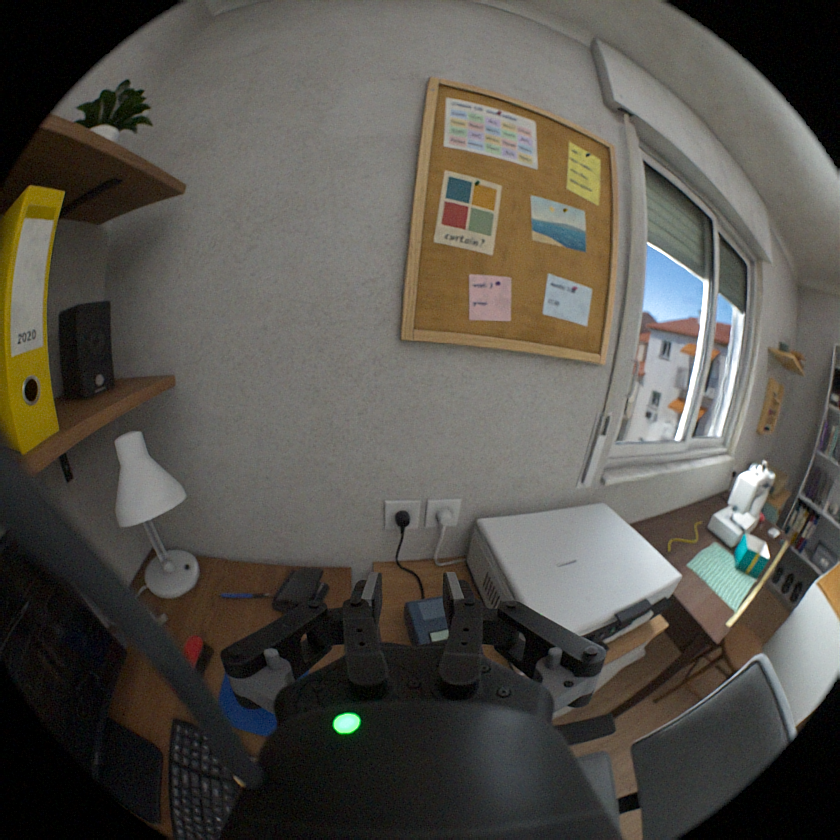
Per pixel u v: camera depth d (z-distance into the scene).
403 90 0.361
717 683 0.578
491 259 0.526
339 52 0.279
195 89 0.222
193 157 0.324
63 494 0.277
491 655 0.497
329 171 0.419
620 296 0.616
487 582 0.612
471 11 0.224
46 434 0.148
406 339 0.547
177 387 0.499
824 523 0.629
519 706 0.056
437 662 0.081
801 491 0.924
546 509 0.802
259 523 0.647
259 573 0.633
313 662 0.097
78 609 0.159
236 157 0.357
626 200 0.522
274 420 0.571
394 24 0.246
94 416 0.231
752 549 0.612
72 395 0.262
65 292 0.240
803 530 0.802
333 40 0.252
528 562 0.560
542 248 0.533
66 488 0.289
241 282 0.464
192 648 0.340
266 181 0.398
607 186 0.492
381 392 0.596
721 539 0.764
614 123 0.424
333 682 0.067
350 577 0.682
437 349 0.586
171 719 0.204
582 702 0.065
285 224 0.443
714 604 0.498
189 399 0.514
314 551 0.704
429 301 0.537
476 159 0.442
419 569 0.736
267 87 0.291
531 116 0.406
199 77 0.202
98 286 0.343
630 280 0.590
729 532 0.729
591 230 0.531
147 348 0.452
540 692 0.060
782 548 0.589
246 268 0.456
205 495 0.594
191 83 0.204
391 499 0.688
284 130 0.358
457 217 0.485
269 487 0.620
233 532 0.642
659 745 0.217
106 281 0.362
